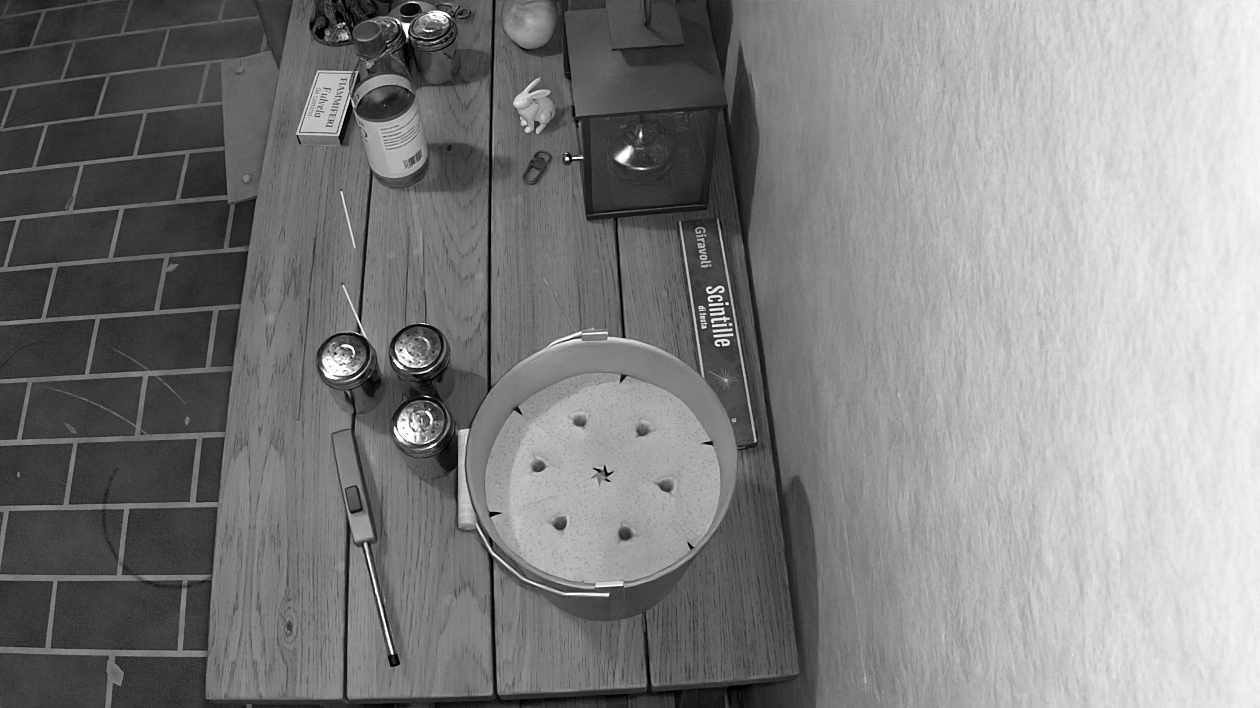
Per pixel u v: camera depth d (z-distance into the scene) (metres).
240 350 1.195
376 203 1.299
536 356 0.954
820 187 0.885
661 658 1.043
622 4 1.112
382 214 1.291
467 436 0.942
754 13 1.144
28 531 1.844
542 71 1.412
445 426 1.062
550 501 0.938
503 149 1.344
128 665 1.735
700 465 0.960
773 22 1.039
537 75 1.408
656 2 1.114
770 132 1.100
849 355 0.819
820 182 0.883
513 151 1.343
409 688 1.018
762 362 1.241
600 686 1.027
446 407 1.074
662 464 0.958
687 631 1.057
